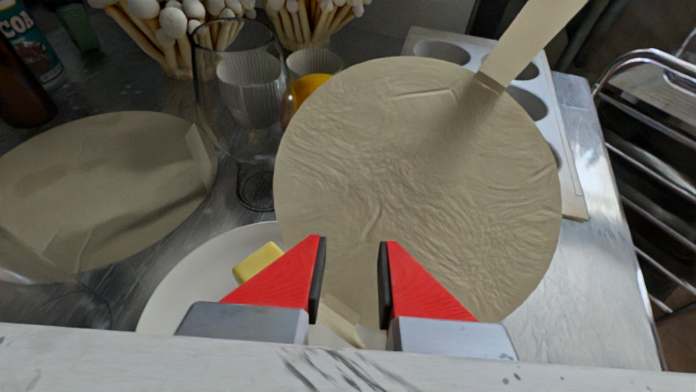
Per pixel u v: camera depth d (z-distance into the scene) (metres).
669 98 0.546
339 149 0.157
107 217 0.256
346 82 0.165
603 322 0.230
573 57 1.084
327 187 0.152
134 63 0.405
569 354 0.214
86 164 0.291
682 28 0.944
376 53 0.468
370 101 0.164
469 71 0.175
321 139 0.157
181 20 0.302
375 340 0.195
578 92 0.436
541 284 0.246
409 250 0.149
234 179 0.293
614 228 0.287
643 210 0.601
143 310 0.193
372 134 0.160
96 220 0.254
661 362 0.216
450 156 0.162
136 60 0.410
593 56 1.067
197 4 0.310
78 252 0.236
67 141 0.308
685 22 0.932
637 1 0.932
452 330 0.068
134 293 0.220
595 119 0.398
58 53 0.408
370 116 0.162
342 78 0.166
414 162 0.159
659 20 0.947
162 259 0.237
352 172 0.155
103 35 0.446
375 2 0.554
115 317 0.209
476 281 0.148
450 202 0.156
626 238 0.281
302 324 0.067
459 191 0.158
